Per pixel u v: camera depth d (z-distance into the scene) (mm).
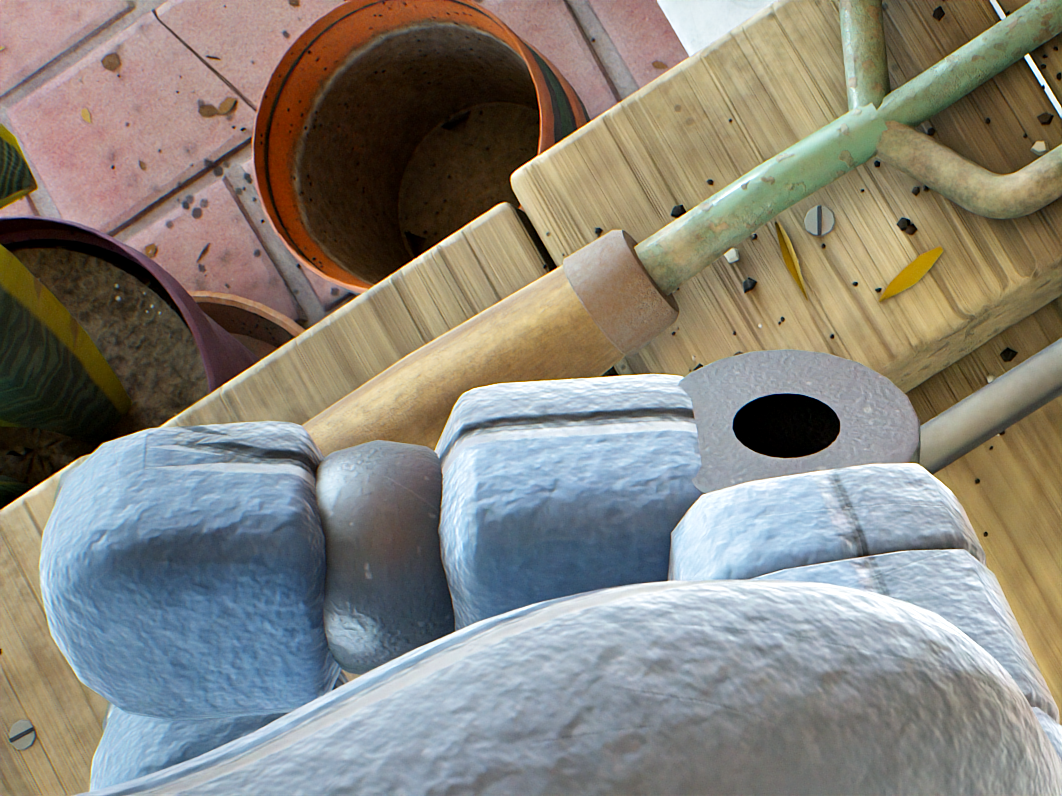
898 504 169
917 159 586
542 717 119
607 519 170
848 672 125
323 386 621
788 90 605
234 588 168
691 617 124
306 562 169
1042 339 622
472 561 169
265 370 624
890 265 599
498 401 176
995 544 622
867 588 163
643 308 585
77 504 171
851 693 125
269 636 171
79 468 174
